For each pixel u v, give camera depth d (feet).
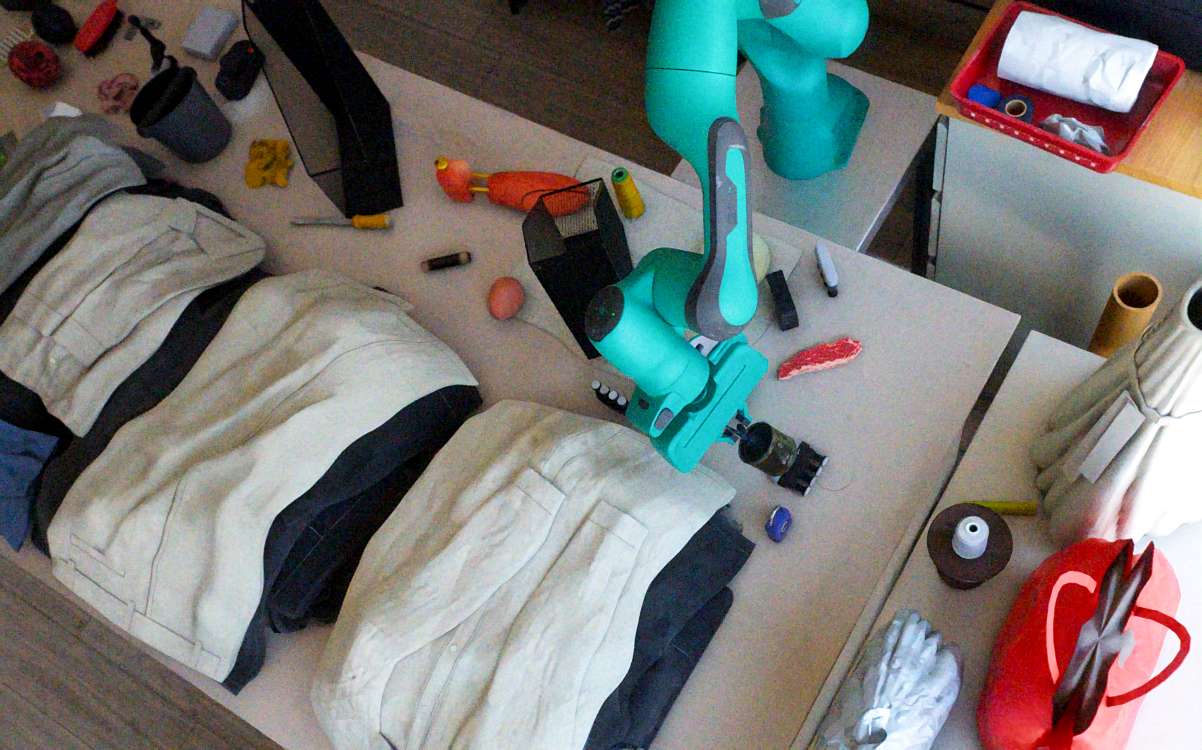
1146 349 3.787
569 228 6.055
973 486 5.196
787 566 5.120
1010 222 5.857
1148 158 4.931
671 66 3.915
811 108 5.619
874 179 6.019
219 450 5.288
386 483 5.422
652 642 4.787
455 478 5.167
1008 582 5.002
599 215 4.948
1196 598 4.829
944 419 5.243
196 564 5.131
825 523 5.163
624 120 9.671
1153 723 4.676
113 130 6.220
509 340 5.865
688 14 3.861
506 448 5.094
